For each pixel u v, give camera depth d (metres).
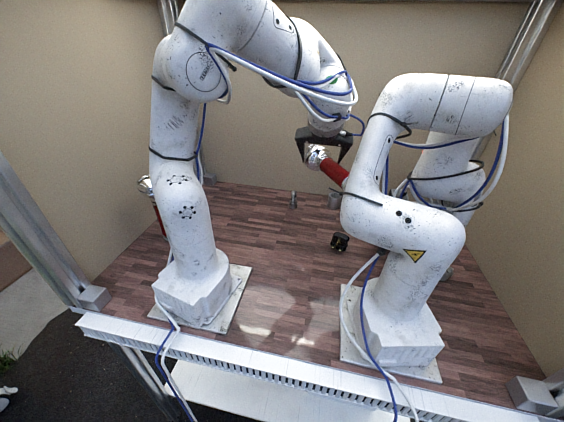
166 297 0.465
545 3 0.508
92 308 0.506
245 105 0.793
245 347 0.460
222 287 0.497
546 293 0.450
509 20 0.561
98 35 0.505
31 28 0.396
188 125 0.443
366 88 0.696
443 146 0.425
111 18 0.528
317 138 0.527
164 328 0.486
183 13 0.281
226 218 0.786
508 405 0.395
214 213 0.806
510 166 0.581
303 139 0.553
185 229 0.399
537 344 0.454
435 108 0.347
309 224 0.771
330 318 0.511
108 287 0.559
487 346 0.472
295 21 0.368
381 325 0.414
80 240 0.529
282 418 0.865
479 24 0.575
